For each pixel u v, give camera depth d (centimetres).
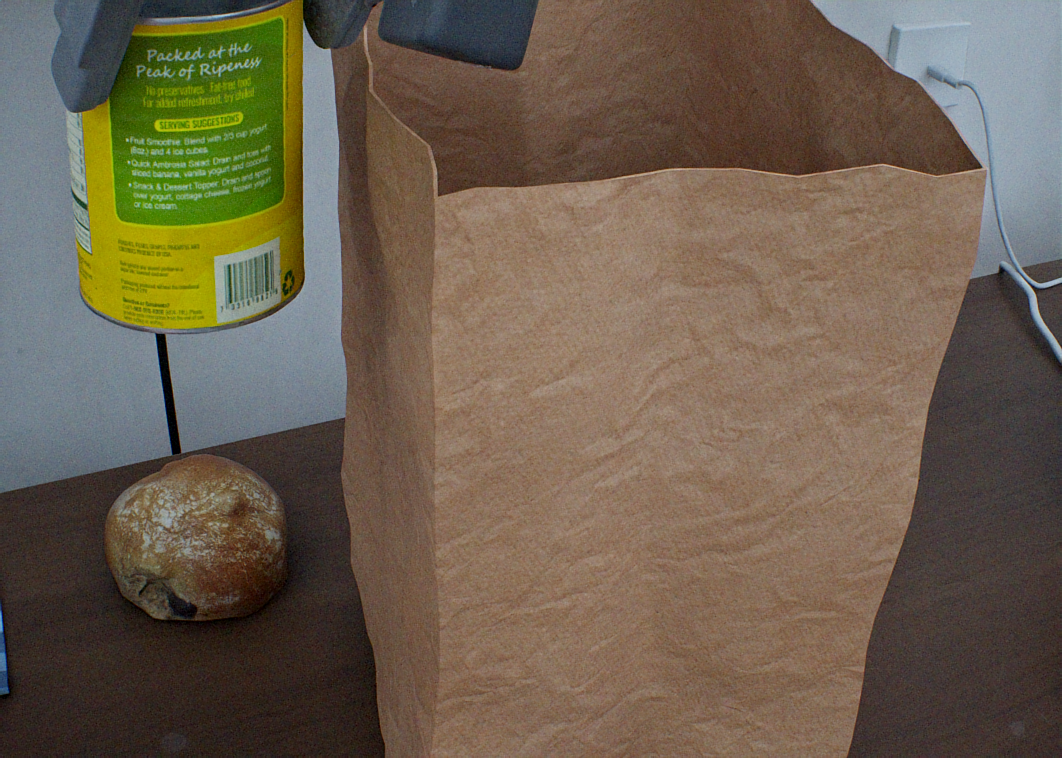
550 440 41.3
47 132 82.1
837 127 49.1
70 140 43.2
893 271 40.5
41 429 91.8
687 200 40.5
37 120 81.5
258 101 42.2
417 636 46.9
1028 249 124.6
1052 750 67.7
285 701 69.2
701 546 46.1
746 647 48.2
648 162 65.1
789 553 46.1
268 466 85.3
